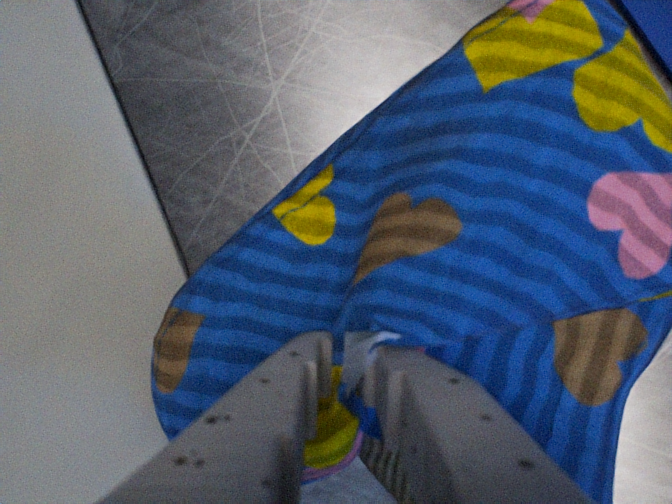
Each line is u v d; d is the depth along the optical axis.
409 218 0.105
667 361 0.121
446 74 0.113
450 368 0.091
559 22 0.109
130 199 0.140
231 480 0.062
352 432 0.099
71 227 0.142
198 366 0.117
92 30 0.149
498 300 0.103
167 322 0.122
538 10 0.110
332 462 0.104
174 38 0.146
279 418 0.075
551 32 0.109
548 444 0.113
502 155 0.105
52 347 0.140
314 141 0.137
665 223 0.109
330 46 0.139
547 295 0.107
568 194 0.106
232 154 0.140
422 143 0.111
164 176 0.142
